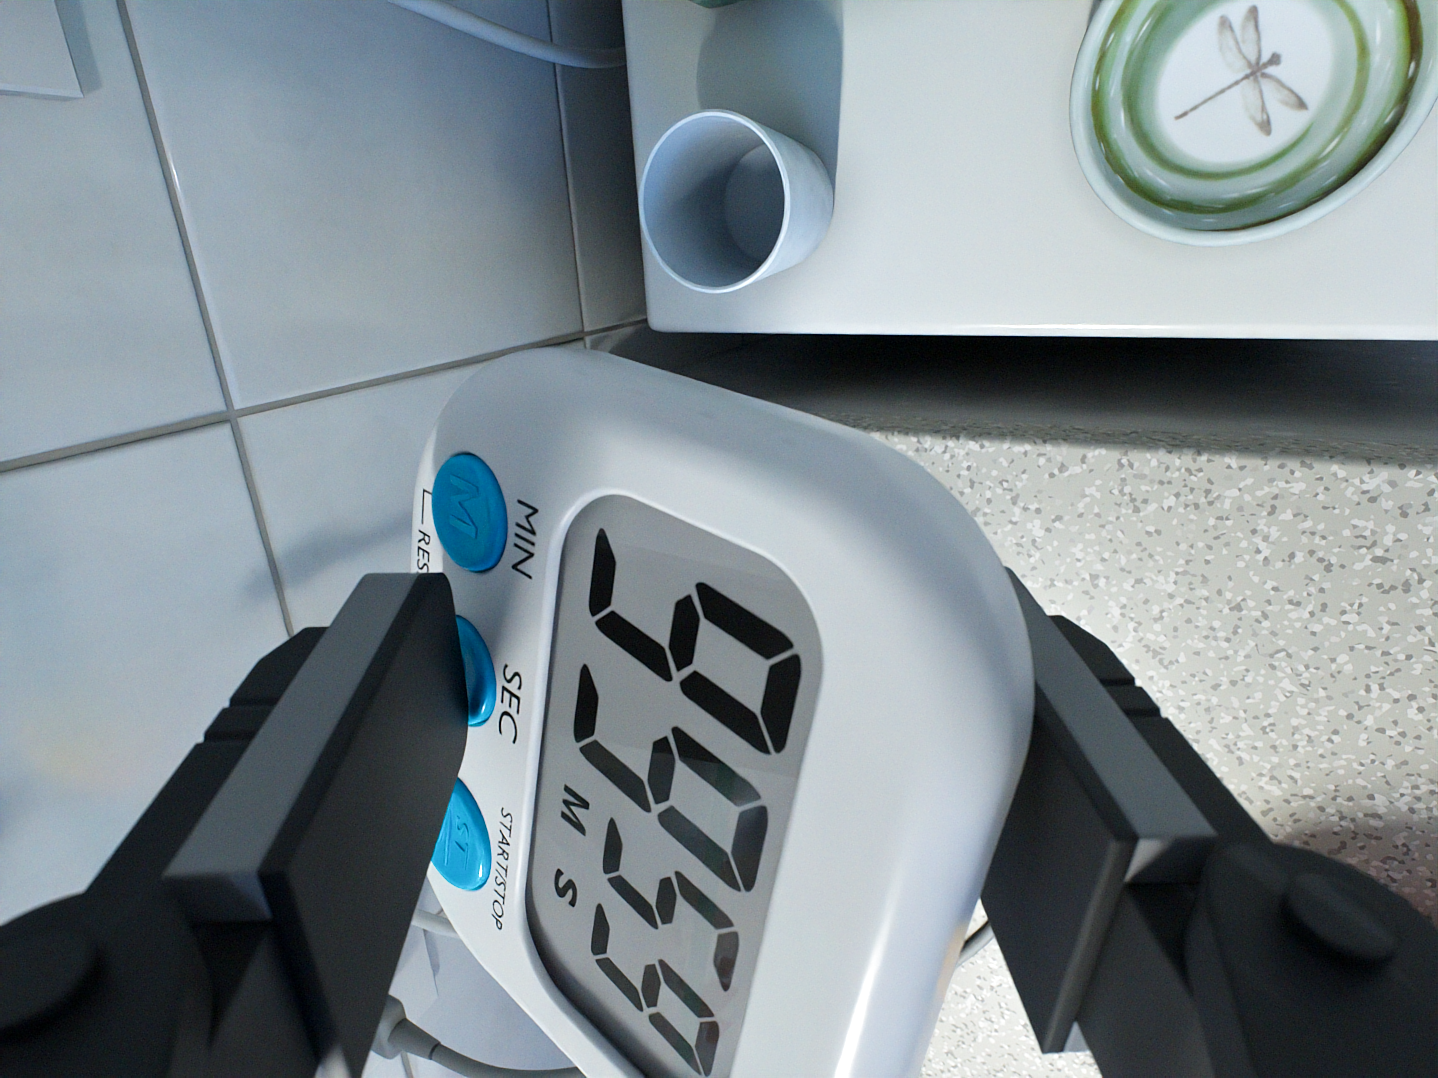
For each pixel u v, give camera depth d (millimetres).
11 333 215
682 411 65
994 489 324
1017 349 530
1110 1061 53
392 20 309
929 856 56
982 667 53
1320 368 423
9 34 200
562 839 85
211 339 264
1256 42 244
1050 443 309
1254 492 284
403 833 65
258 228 272
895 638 54
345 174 298
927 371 470
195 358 258
